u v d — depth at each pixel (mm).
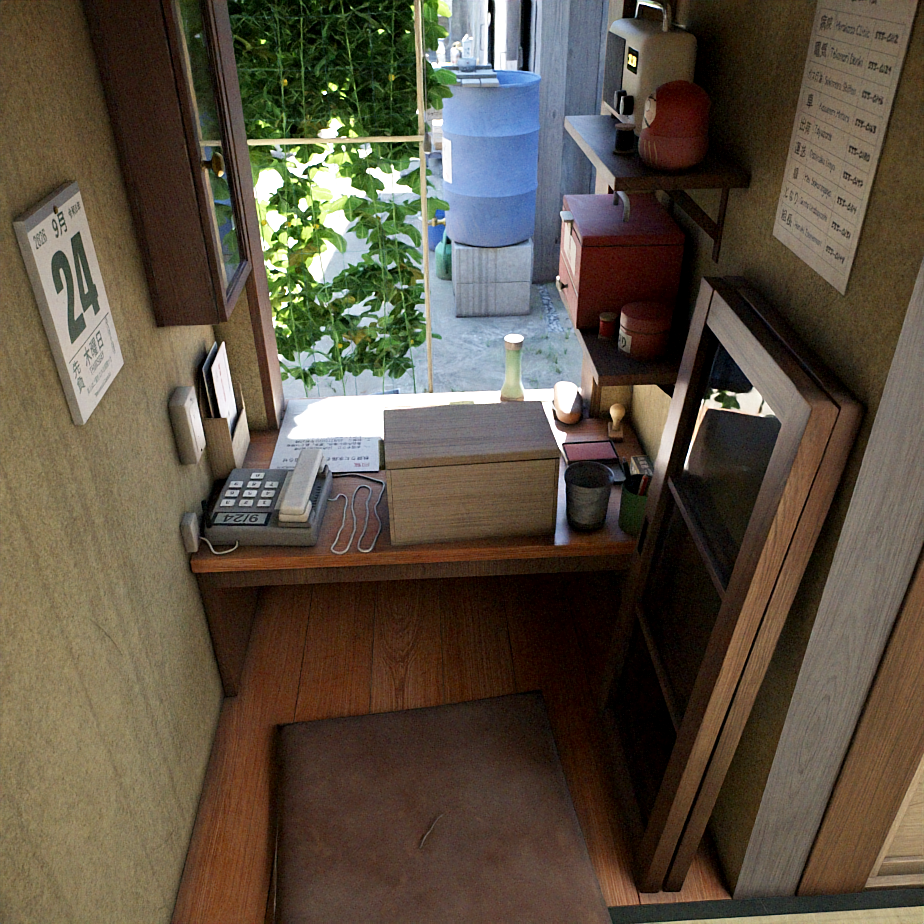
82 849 1000
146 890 1208
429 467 1415
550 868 1309
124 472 1186
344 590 1955
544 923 1240
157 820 1266
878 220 828
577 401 1867
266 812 1468
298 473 1534
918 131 757
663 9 1216
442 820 1405
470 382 3806
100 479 1099
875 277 838
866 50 834
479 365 3951
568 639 1813
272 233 2835
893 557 953
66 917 951
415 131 2694
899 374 822
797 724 1104
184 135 1202
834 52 897
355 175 2770
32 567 903
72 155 1050
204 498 1599
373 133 2688
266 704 1671
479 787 1442
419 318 3042
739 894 1323
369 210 2829
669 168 1139
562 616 1873
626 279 1392
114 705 1116
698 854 1392
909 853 1340
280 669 1750
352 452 1757
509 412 1530
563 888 1285
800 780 1170
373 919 1249
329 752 1498
